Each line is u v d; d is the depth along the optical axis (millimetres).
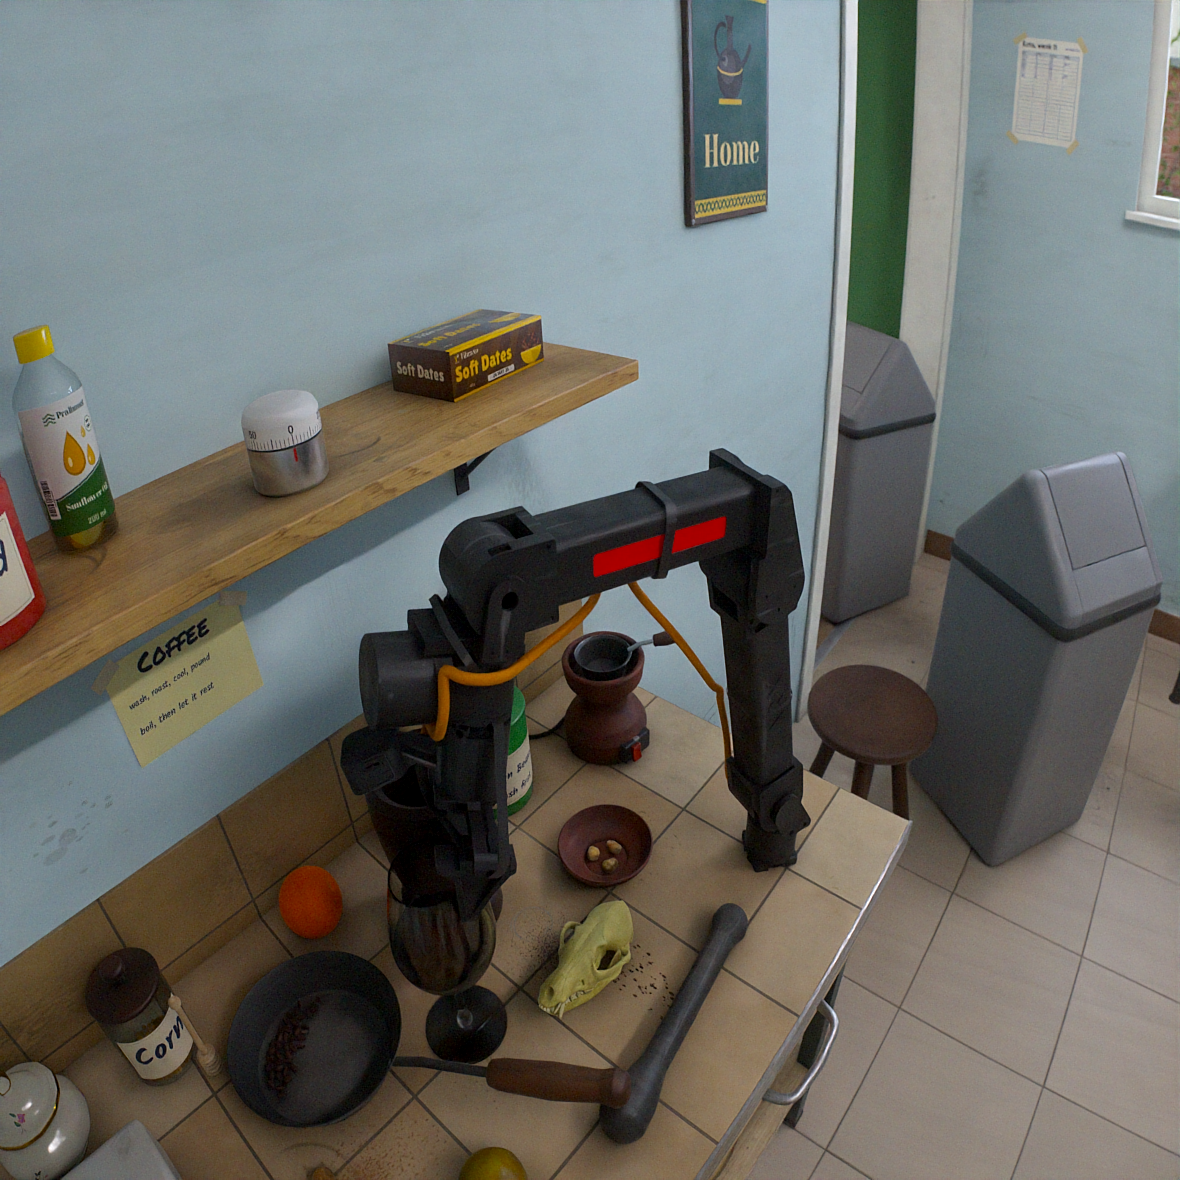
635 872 831
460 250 817
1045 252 2164
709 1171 604
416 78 706
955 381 2547
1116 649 1436
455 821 656
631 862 868
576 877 833
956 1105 1225
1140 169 1877
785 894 827
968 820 1711
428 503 884
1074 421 2301
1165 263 1913
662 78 991
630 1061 681
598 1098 575
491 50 764
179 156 554
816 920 794
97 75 480
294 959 739
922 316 2422
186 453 638
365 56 655
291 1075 669
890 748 1519
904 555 2514
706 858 879
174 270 582
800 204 1396
